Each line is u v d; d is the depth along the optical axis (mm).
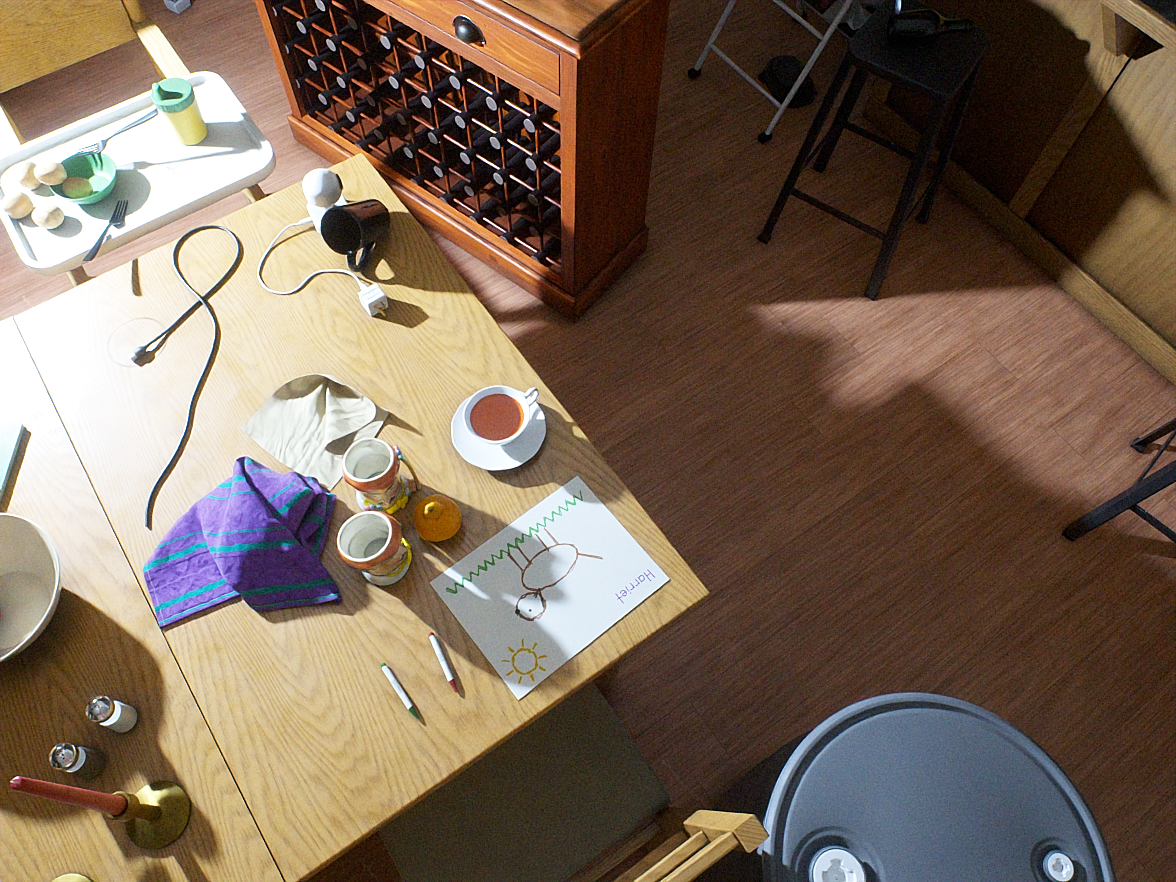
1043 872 1155
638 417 2298
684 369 2369
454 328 1502
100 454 1381
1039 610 2069
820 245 2576
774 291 2495
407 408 1428
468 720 1201
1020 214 2513
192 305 1511
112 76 2872
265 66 2901
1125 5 1719
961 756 1216
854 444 2270
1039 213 2466
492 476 1373
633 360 2380
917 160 2105
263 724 1194
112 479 1361
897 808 1183
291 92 2560
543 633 1258
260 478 1287
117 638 1246
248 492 1265
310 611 1269
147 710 1200
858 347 2410
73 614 1261
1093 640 2037
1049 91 2248
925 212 2611
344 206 1475
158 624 1259
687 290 2492
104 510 1345
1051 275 2526
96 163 1626
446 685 1223
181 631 1252
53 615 1212
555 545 1320
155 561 1286
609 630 1262
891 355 2400
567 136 1884
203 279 1544
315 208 1594
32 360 1463
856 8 2651
